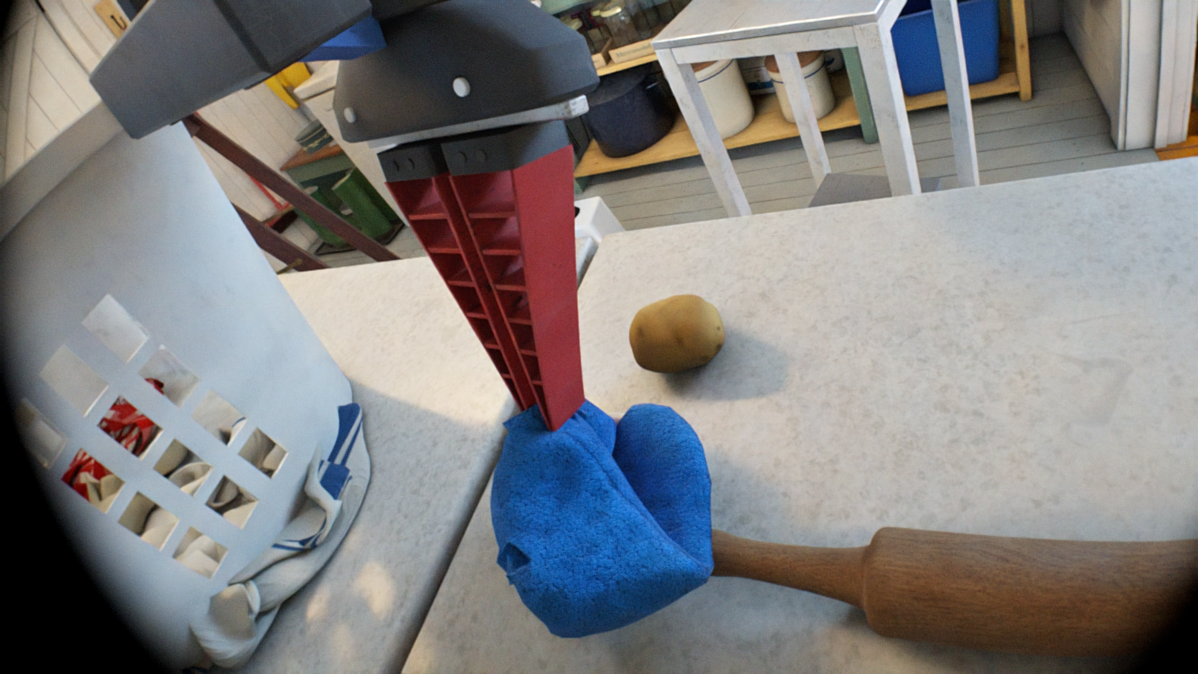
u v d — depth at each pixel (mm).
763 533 247
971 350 270
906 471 242
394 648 272
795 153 2040
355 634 283
